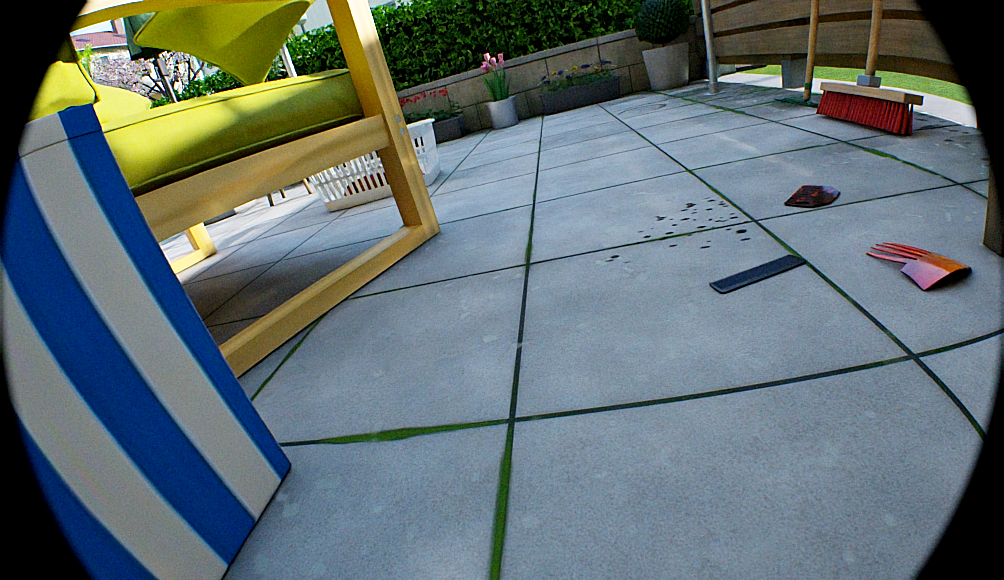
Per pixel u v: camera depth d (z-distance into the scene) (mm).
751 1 2278
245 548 374
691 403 406
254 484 405
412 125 2013
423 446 446
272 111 791
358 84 952
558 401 456
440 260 942
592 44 3125
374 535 361
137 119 601
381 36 3399
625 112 2336
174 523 316
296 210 2162
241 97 752
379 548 348
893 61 1320
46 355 251
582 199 1081
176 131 644
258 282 1160
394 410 512
